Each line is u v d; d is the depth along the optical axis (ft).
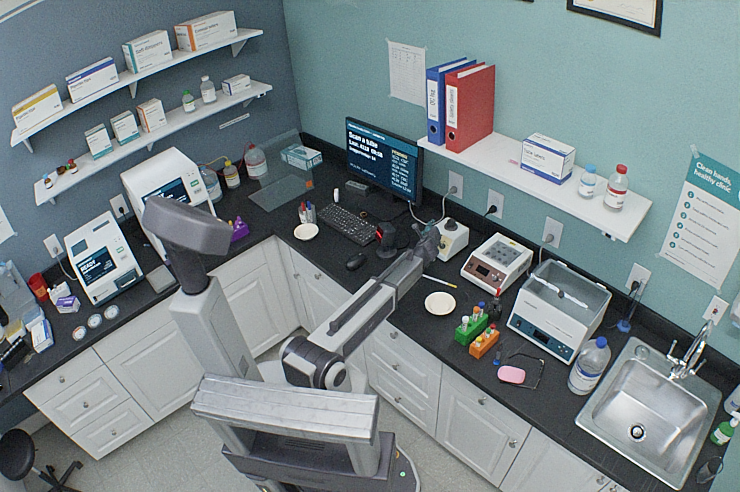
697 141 3.378
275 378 4.288
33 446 5.139
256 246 7.111
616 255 4.902
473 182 6.263
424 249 5.136
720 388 3.965
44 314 5.875
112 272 5.923
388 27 5.836
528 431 4.548
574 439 3.960
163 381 6.898
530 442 4.621
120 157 5.856
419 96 6.155
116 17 5.350
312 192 7.798
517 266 5.603
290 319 8.613
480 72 4.686
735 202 3.273
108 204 6.844
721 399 3.846
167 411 7.237
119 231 5.995
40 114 4.695
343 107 7.670
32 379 4.852
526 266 5.848
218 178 8.231
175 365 6.953
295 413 2.985
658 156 3.846
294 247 6.745
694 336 4.325
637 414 4.611
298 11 7.110
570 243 5.417
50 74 5.011
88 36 5.176
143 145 6.051
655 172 3.966
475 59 4.995
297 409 3.010
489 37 4.731
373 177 7.012
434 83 4.744
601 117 4.186
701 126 3.261
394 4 5.497
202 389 3.165
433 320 5.418
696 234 3.837
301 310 8.345
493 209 6.099
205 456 7.021
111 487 6.334
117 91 6.038
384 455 3.551
